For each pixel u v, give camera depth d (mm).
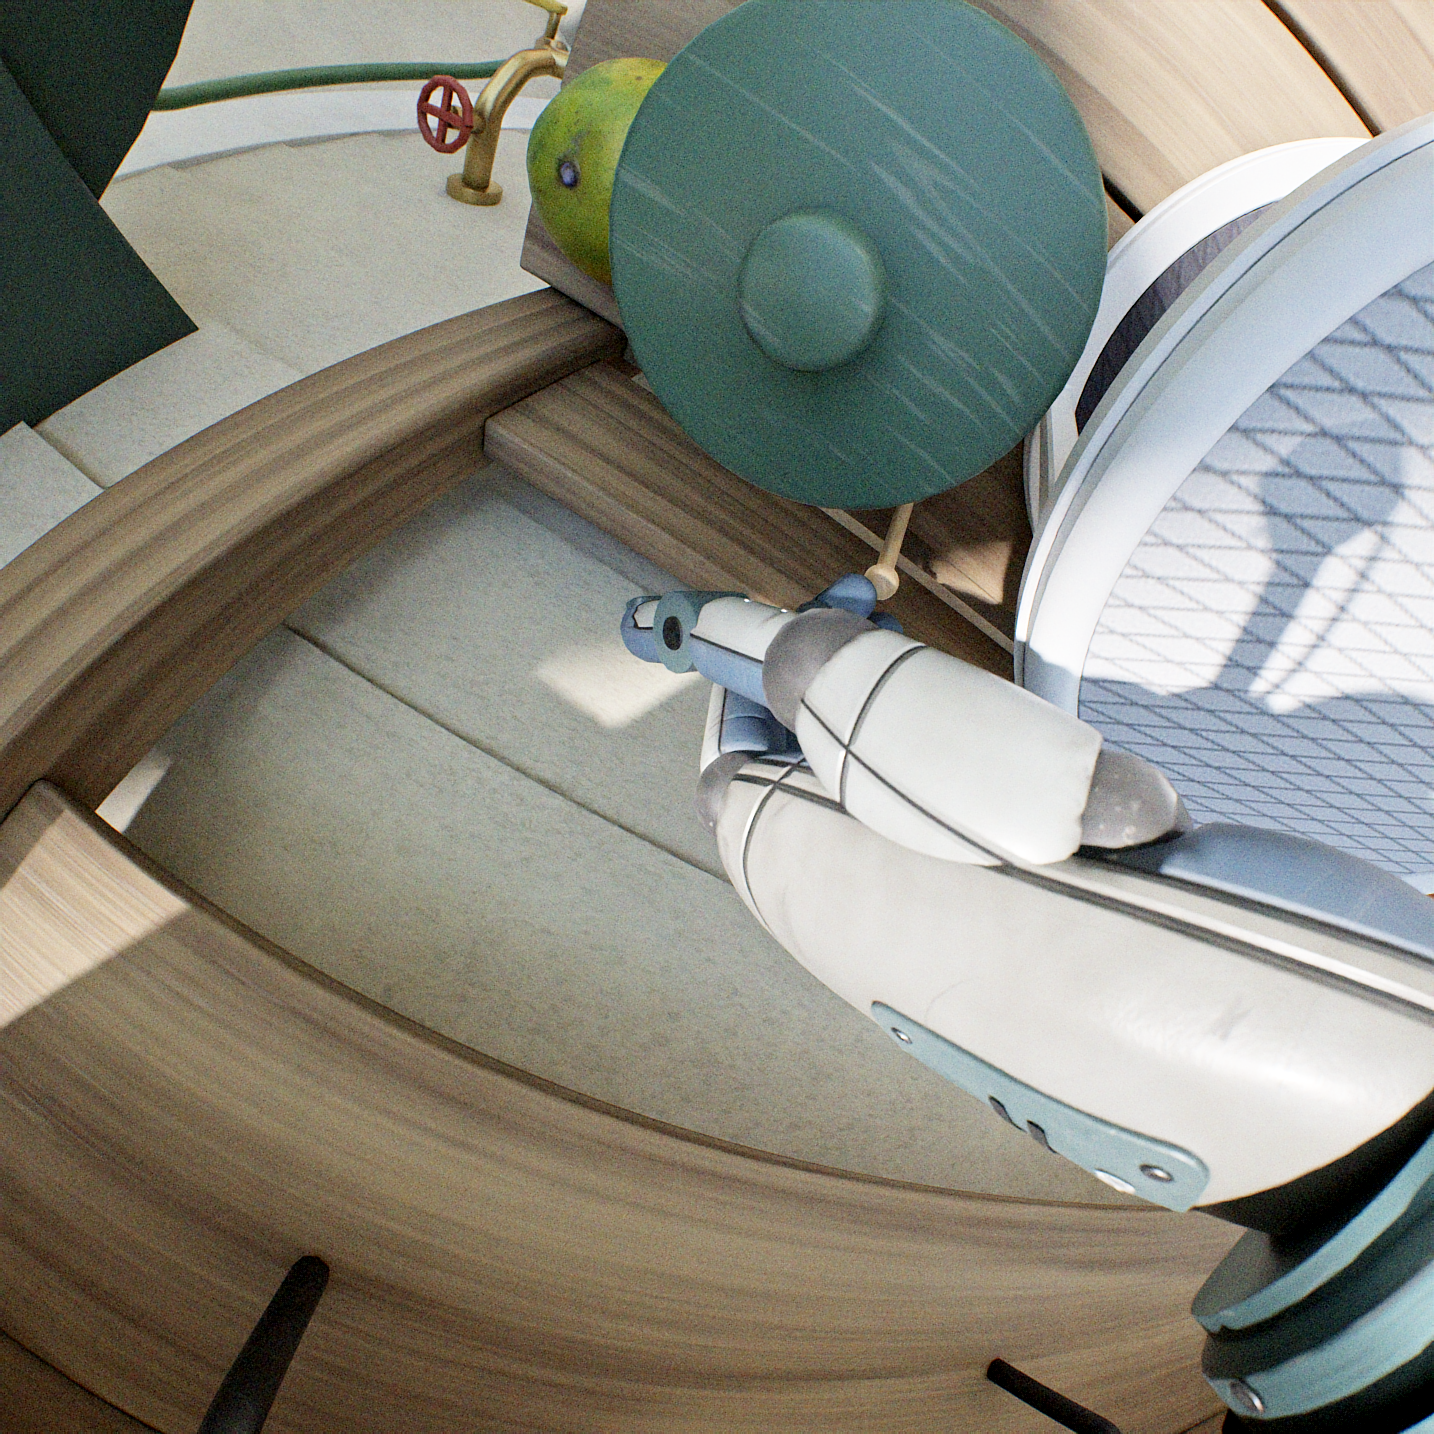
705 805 85
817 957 66
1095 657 120
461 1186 83
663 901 190
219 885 119
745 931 200
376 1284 64
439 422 156
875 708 61
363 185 289
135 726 93
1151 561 97
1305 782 126
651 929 183
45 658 66
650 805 210
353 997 93
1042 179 65
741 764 86
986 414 98
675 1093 162
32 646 65
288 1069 76
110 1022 60
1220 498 83
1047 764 51
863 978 58
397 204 298
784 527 241
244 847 127
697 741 233
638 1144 104
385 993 133
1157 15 88
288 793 140
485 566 215
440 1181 81
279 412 120
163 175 189
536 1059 147
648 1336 82
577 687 215
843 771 62
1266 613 96
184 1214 52
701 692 245
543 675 210
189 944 75
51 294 96
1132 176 128
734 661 86
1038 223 70
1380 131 84
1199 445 74
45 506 114
